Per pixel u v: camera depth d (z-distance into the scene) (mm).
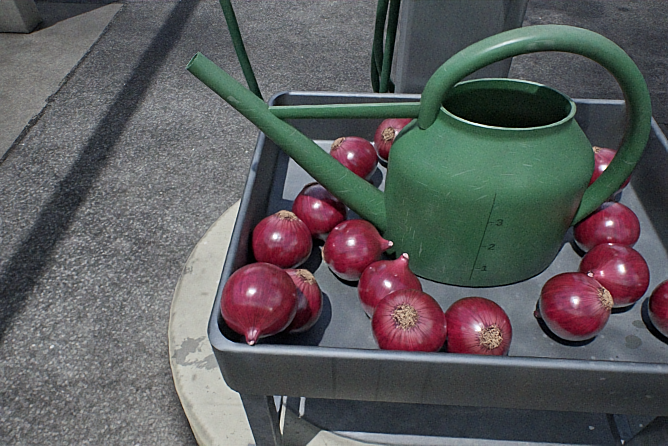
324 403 823
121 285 1172
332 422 801
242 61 827
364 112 519
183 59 1899
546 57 1904
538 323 581
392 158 553
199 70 480
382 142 734
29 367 1030
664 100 1701
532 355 552
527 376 461
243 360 469
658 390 466
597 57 459
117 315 1116
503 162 494
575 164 511
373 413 811
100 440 928
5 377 1015
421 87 765
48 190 1398
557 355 552
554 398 490
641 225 687
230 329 524
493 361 451
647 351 556
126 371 1023
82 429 942
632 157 542
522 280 623
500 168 496
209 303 959
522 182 499
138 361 1038
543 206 520
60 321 1105
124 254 1237
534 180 500
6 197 1379
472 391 489
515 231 542
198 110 1665
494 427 795
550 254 604
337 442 781
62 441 927
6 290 1163
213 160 1486
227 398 830
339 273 591
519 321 582
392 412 812
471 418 805
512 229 539
